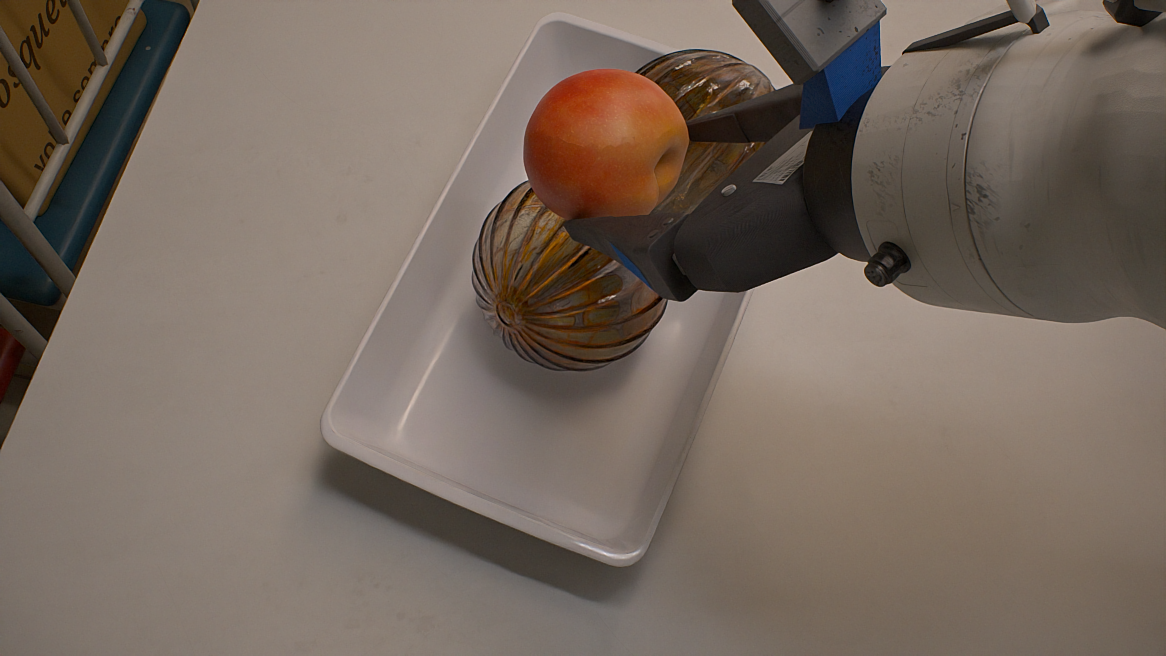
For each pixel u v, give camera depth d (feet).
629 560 1.798
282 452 2.096
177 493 2.060
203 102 2.428
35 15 3.270
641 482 2.025
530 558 2.019
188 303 2.224
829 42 1.085
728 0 2.570
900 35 2.535
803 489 2.081
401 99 2.440
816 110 1.158
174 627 1.958
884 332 2.220
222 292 2.235
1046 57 0.886
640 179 1.644
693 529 2.046
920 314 2.238
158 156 2.368
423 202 2.330
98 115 3.723
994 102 0.898
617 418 2.102
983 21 0.961
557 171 1.642
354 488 2.069
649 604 1.988
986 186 0.899
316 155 2.375
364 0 2.554
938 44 1.014
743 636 1.967
